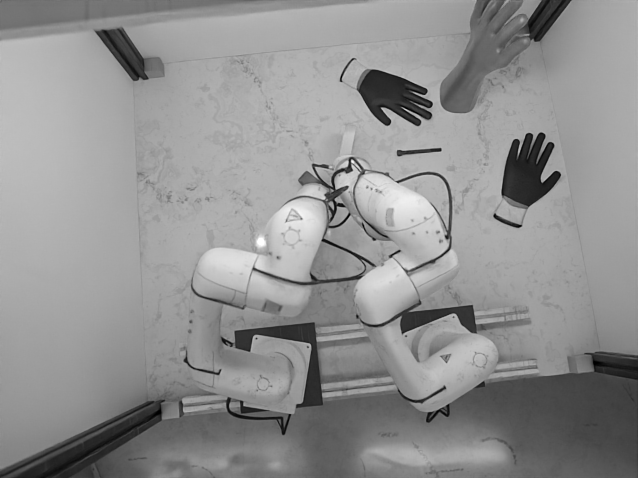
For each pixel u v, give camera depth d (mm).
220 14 466
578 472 1822
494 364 812
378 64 1233
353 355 1116
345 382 1077
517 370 1081
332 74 1229
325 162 1192
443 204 1173
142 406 1028
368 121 1209
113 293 980
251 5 458
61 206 807
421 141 1200
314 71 1231
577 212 1155
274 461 1835
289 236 682
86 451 739
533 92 1220
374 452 1839
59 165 813
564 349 1116
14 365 637
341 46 1242
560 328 1124
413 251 720
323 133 1204
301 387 998
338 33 1189
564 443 1840
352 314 1132
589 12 1019
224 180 1185
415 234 707
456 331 1014
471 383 806
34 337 690
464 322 1092
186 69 1233
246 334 1089
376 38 1228
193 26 1099
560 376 1881
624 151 958
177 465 1833
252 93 1222
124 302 1031
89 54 978
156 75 1217
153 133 1206
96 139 973
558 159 1191
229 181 1185
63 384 753
